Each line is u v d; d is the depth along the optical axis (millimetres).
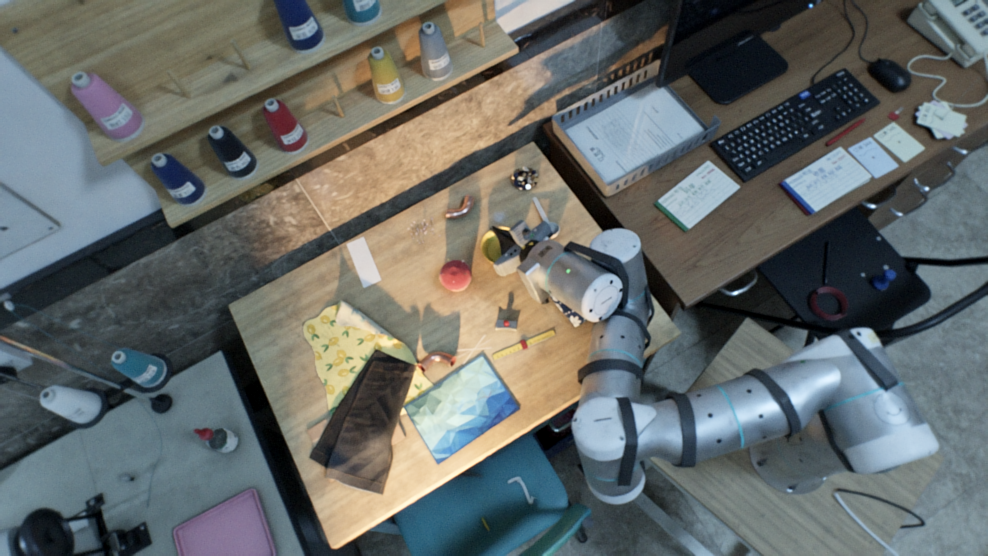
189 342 1638
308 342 1433
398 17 1052
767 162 1558
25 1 828
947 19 1619
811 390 933
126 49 948
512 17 1339
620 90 1669
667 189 1561
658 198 1552
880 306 1696
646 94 1680
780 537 1220
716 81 1676
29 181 1053
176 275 1403
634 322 1194
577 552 1915
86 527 1312
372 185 1514
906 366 2071
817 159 1563
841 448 957
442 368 1382
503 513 1549
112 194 1163
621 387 1086
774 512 1239
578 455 1022
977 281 2172
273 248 1508
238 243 1427
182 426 1394
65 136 1023
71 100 966
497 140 1638
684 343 2162
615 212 1545
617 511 1955
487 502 1563
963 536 1852
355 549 1933
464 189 1572
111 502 1336
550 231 1365
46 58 898
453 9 1218
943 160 1780
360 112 1228
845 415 928
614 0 1422
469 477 1591
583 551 1915
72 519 1257
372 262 1505
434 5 1070
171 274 1392
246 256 1479
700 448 935
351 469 1294
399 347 1408
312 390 1384
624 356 1132
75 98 967
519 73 1468
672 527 1798
